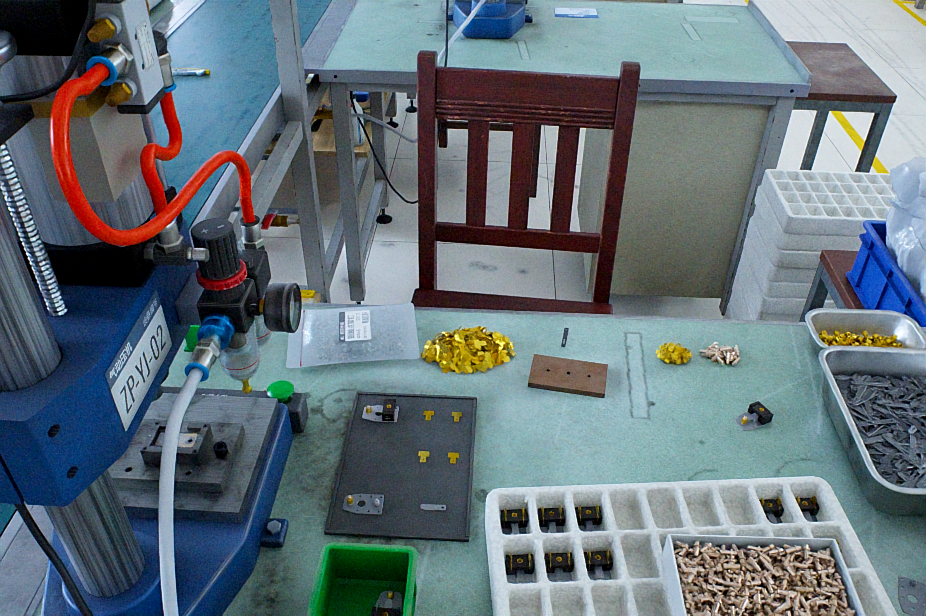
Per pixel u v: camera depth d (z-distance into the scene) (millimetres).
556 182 1519
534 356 1021
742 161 1977
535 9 2208
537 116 1449
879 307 1402
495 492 799
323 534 810
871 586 717
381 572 746
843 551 764
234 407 853
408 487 857
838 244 1767
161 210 577
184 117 1617
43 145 530
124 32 499
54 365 526
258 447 808
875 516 833
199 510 745
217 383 987
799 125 3389
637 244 2145
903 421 893
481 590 760
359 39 1998
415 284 2434
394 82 1841
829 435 926
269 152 2683
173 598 565
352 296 2254
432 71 1422
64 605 682
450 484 861
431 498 846
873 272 1429
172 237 589
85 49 517
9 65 498
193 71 1797
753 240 1954
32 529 598
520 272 2490
